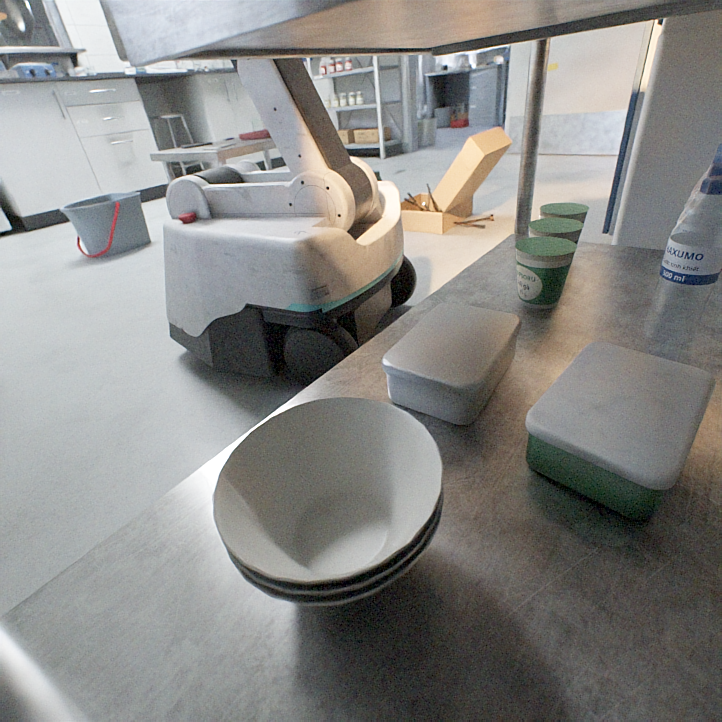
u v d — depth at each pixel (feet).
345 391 1.861
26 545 2.304
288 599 0.847
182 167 12.033
